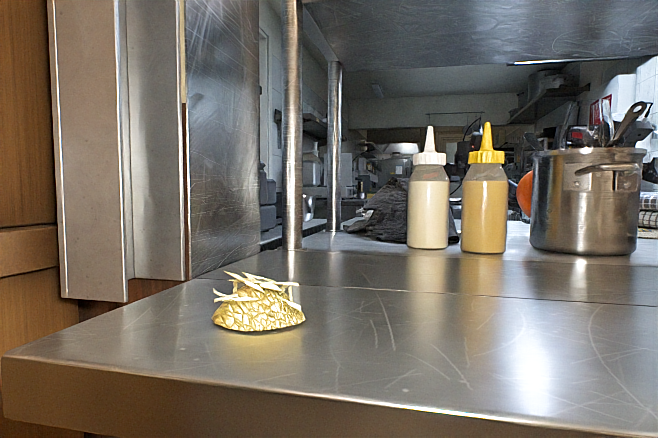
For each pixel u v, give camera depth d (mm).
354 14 516
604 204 489
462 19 529
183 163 347
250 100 461
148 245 351
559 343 205
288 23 501
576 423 136
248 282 237
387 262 432
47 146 317
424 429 145
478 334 217
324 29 565
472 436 142
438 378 166
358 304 273
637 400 150
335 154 759
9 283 291
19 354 188
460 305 272
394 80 5080
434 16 520
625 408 144
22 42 296
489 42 610
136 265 355
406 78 4985
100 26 267
